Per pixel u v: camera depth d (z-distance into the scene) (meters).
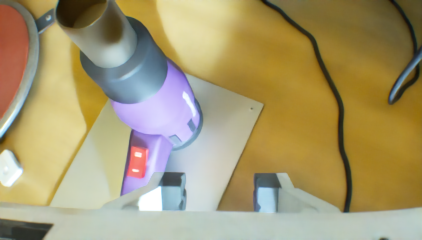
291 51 0.397
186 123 0.311
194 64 0.409
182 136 0.333
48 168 0.391
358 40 0.391
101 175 0.377
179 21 0.431
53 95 0.421
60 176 0.386
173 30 0.428
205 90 0.393
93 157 0.385
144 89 0.222
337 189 0.342
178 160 0.371
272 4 0.414
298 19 0.410
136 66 0.199
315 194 0.344
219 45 0.412
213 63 0.406
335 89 0.370
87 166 0.383
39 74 0.435
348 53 0.387
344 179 0.344
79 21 0.183
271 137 0.368
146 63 0.203
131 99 0.229
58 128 0.406
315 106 0.372
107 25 0.165
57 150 0.397
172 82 0.252
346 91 0.373
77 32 0.159
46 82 0.429
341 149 0.349
